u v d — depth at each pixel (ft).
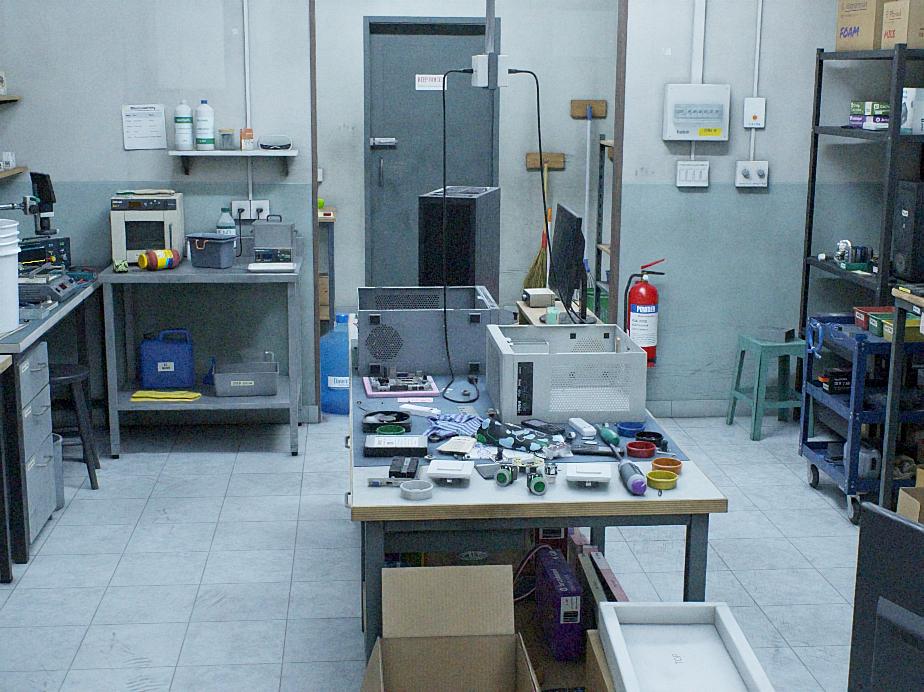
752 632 12.695
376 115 28.427
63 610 13.086
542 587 11.327
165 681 11.570
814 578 14.085
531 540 12.914
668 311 20.410
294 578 13.969
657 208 20.050
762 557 14.693
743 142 19.954
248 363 19.193
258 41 19.004
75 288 16.848
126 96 19.001
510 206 28.758
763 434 19.796
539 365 10.591
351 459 9.679
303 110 19.267
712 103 19.539
